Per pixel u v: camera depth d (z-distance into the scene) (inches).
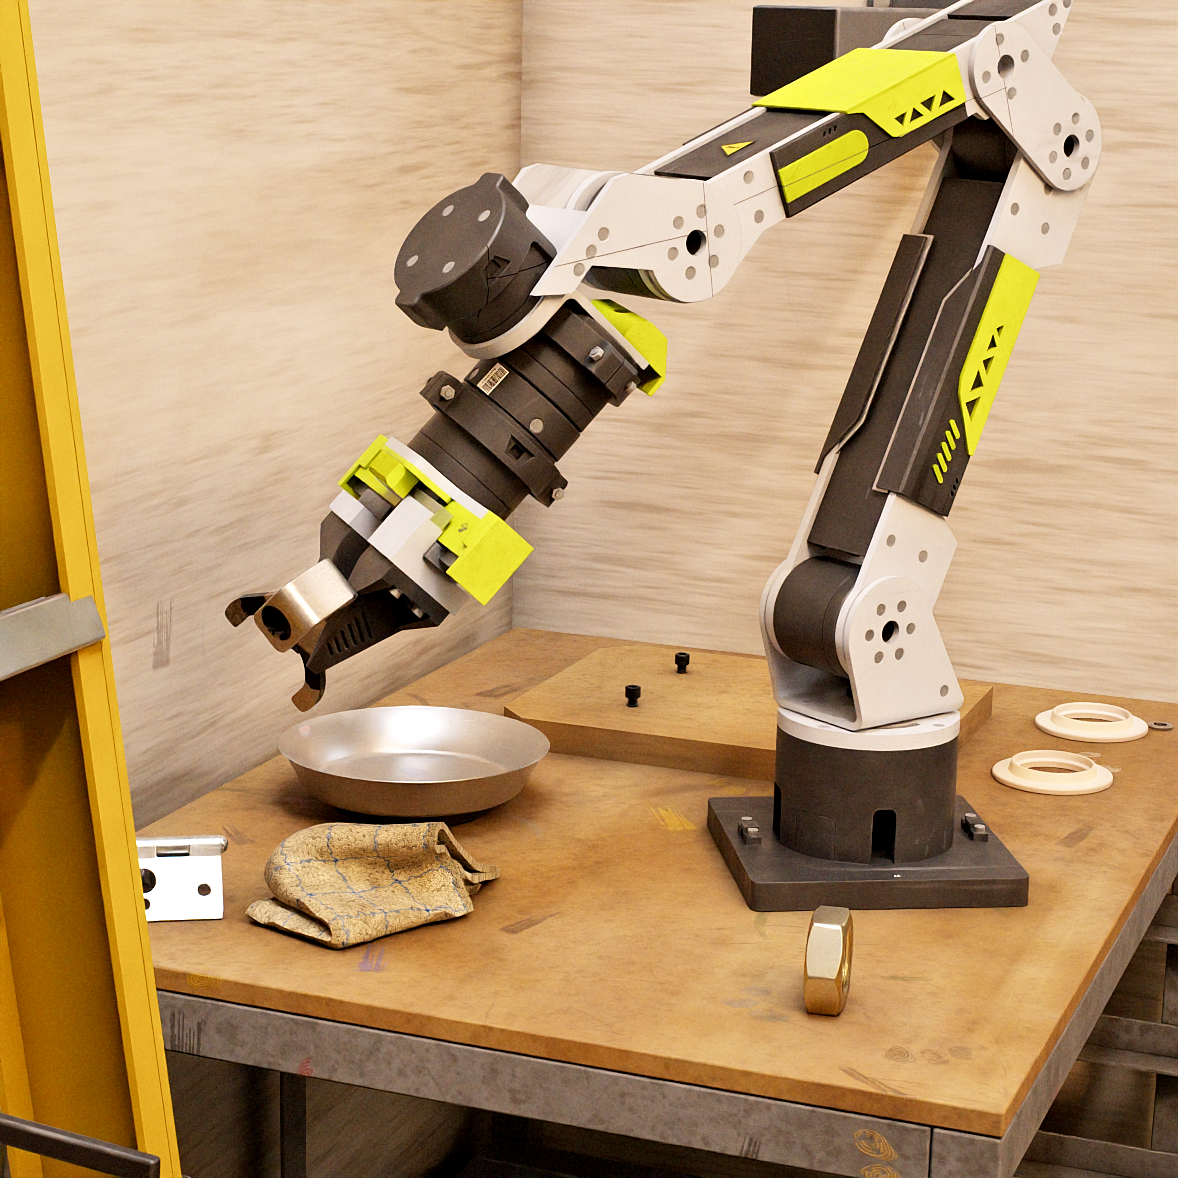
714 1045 44.62
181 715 58.61
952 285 52.01
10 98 40.59
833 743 51.94
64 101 51.65
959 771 60.89
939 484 51.66
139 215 54.75
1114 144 67.27
